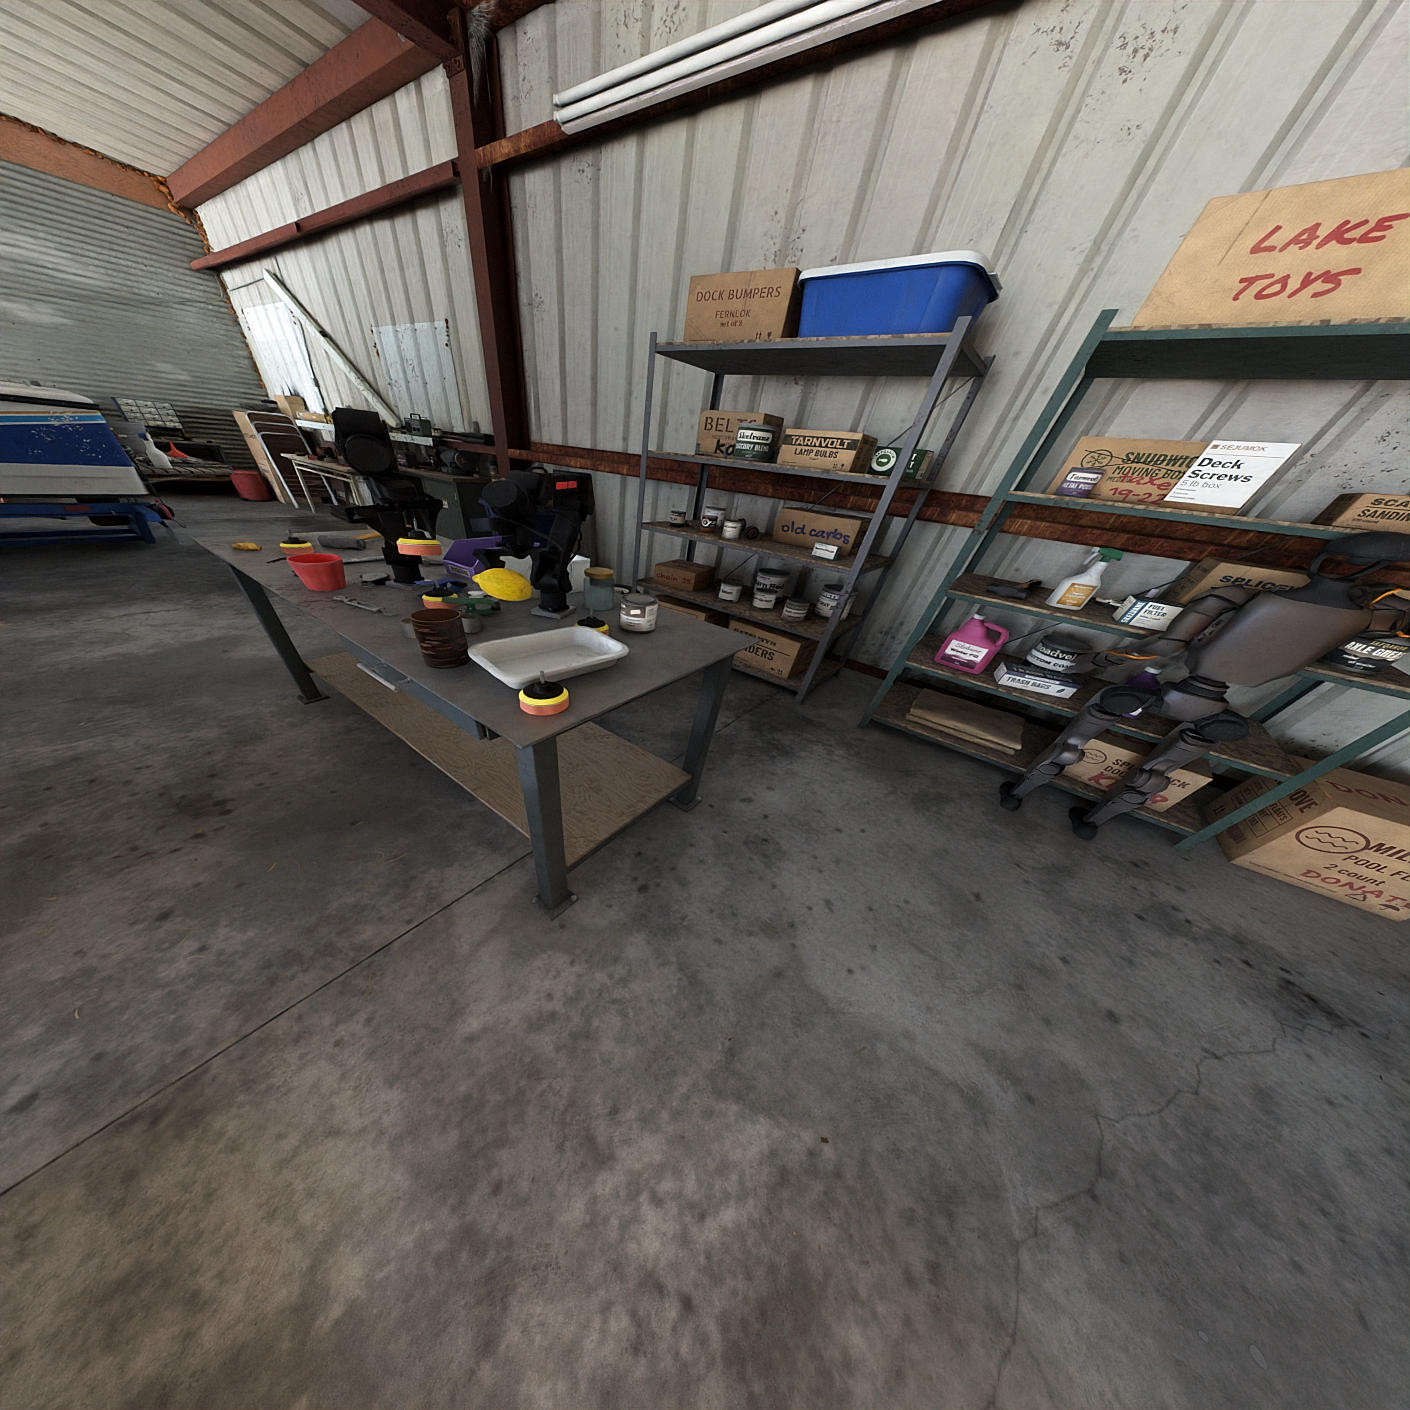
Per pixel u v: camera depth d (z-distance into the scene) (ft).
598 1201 2.331
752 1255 2.223
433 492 12.259
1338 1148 2.838
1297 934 4.279
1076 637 6.661
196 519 14.655
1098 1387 1.989
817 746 6.347
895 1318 2.098
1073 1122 2.822
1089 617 4.743
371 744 5.417
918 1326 2.085
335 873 3.847
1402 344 3.128
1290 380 4.588
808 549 6.858
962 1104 2.848
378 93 8.973
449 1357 1.898
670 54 5.489
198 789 4.525
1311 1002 3.685
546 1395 1.844
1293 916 4.469
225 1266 2.043
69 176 13.684
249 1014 2.897
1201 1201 2.558
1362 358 3.466
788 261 6.604
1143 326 3.565
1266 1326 2.185
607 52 6.595
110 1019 2.802
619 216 7.572
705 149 6.469
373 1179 2.321
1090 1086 3.004
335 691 6.375
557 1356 1.925
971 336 5.858
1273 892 4.729
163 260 15.620
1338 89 3.798
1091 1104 2.915
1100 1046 3.230
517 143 7.353
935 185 5.358
